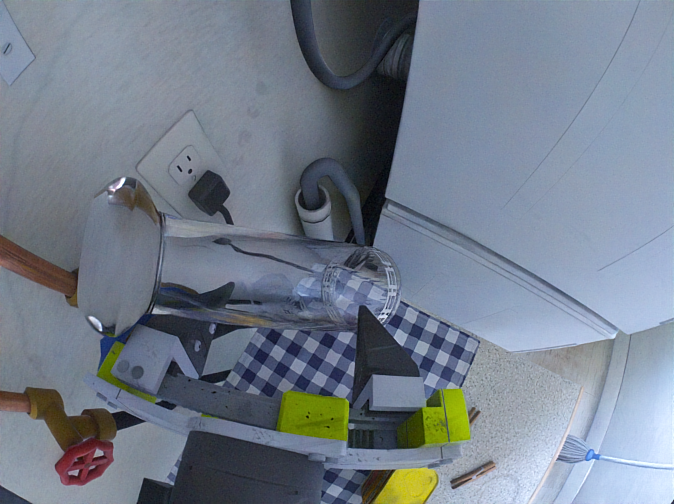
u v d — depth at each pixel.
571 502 0.522
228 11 0.162
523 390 0.297
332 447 0.067
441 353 0.336
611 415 0.700
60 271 0.112
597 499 0.379
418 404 0.091
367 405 0.097
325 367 0.340
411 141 0.315
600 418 0.769
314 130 0.409
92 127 0.122
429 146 0.305
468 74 0.198
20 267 0.080
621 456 0.443
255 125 0.280
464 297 0.615
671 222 0.126
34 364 0.115
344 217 0.847
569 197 0.227
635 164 0.135
